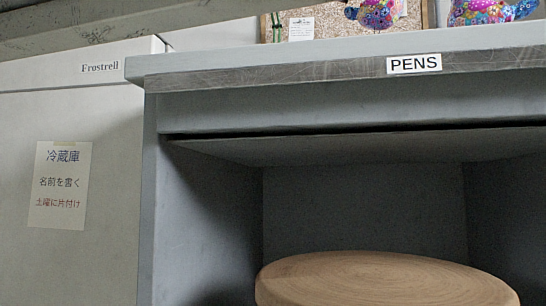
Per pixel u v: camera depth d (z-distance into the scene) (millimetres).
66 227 549
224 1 216
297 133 436
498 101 324
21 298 550
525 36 314
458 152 573
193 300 493
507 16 389
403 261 444
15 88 599
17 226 567
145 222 395
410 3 1030
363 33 1046
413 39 333
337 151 541
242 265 764
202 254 531
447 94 333
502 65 295
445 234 911
